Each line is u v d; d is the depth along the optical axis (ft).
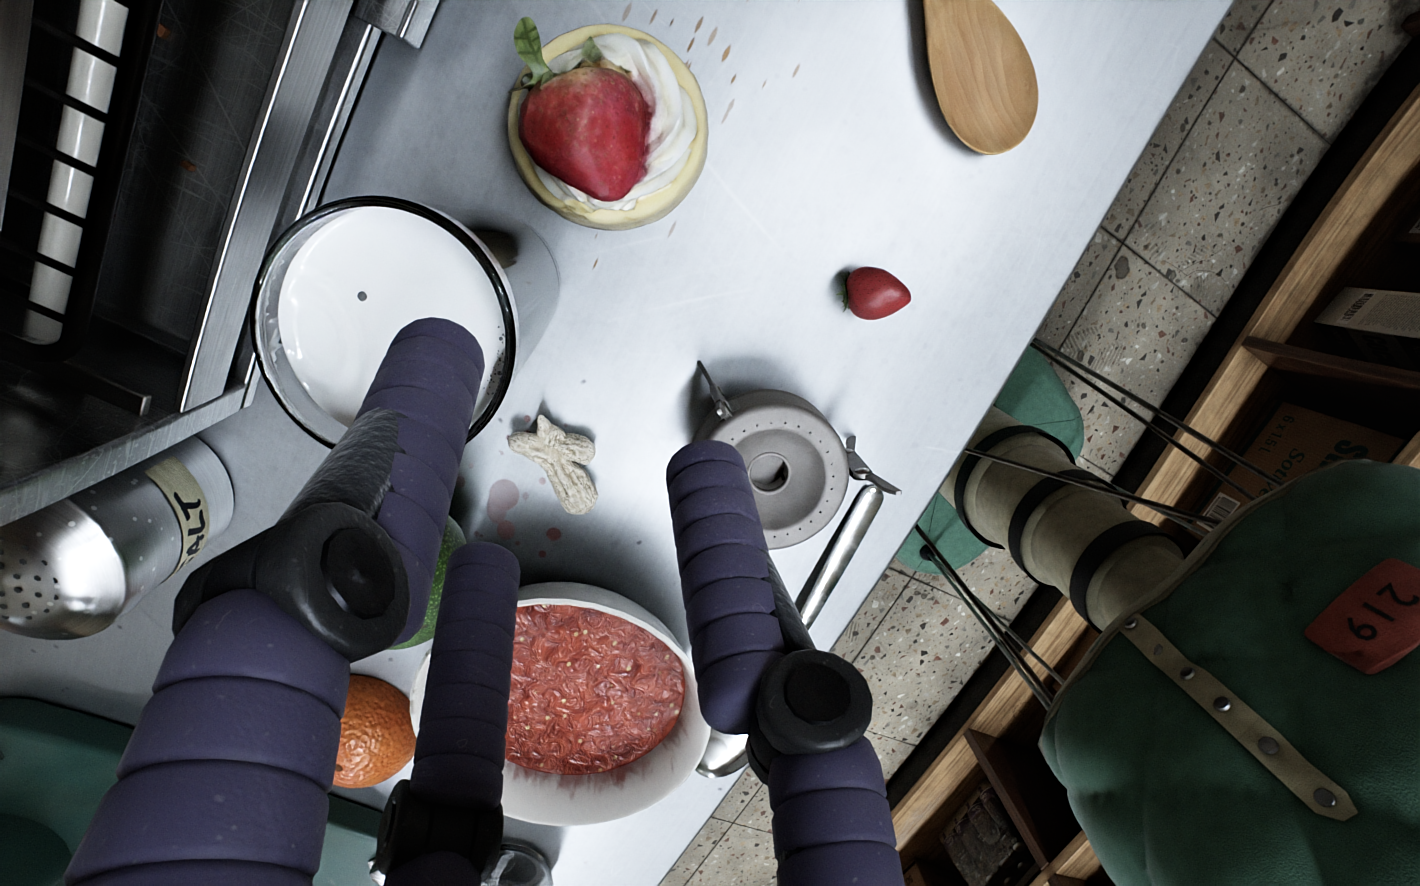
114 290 0.785
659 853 1.367
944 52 0.872
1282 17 3.624
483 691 0.337
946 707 5.156
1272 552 1.324
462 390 0.281
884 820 0.230
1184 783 1.162
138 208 0.756
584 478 1.021
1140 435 4.504
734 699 0.265
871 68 0.893
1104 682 1.434
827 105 0.905
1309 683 1.106
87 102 0.626
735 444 0.900
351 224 0.555
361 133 0.852
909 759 5.306
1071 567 2.239
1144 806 1.212
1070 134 0.948
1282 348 3.619
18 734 1.038
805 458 0.936
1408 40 3.748
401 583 0.194
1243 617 1.262
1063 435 3.767
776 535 0.950
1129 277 4.097
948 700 5.132
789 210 0.951
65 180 0.646
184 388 0.708
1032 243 1.001
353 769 1.074
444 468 0.247
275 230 0.794
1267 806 1.036
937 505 3.832
